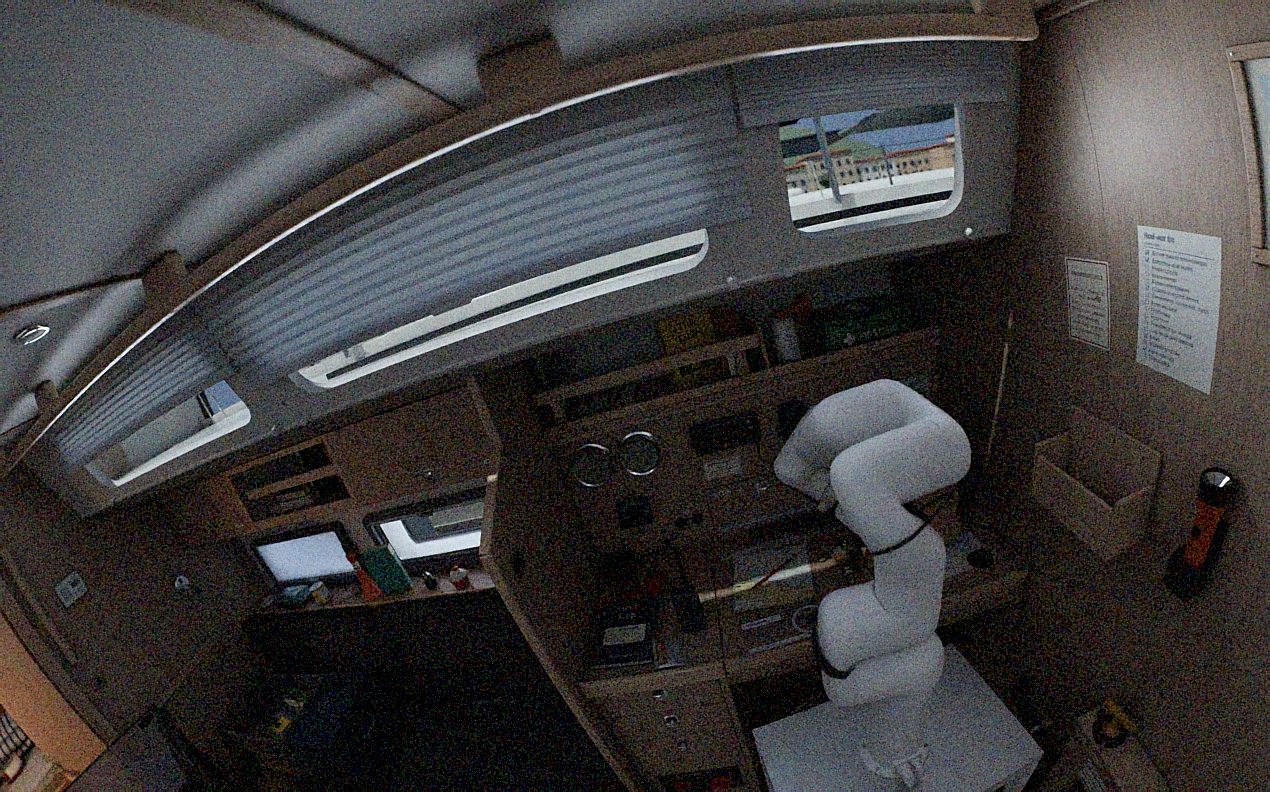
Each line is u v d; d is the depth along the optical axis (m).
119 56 0.131
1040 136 0.553
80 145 0.169
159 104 0.200
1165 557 0.470
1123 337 0.518
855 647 0.498
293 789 1.189
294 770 1.239
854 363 1.199
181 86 0.200
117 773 0.606
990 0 0.344
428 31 0.308
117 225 0.304
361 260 0.648
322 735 1.152
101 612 0.974
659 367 1.227
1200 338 0.364
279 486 1.319
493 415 1.026
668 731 1.131
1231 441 0.332
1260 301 0.253
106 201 0.254
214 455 0.896
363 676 1.406
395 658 1.556
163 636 1.205
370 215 0.609
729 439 1.301
